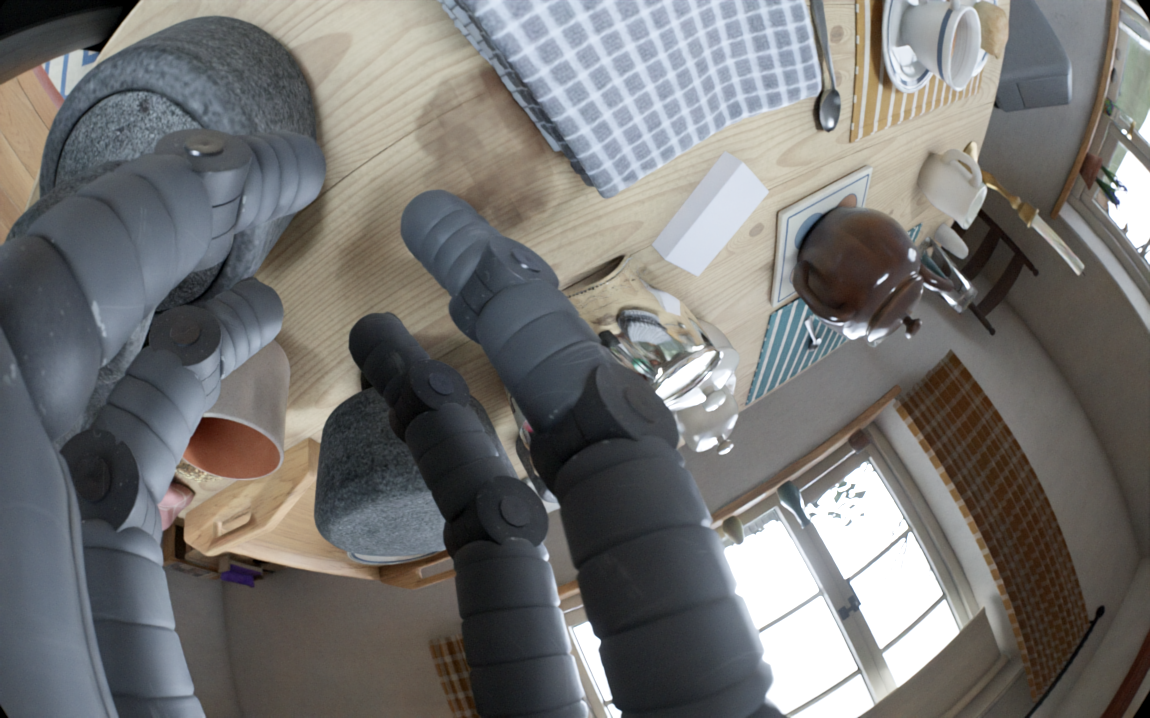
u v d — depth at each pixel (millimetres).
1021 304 796
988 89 243
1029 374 720
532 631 55
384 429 187
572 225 252
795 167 277
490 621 55
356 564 586
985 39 139
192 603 1058
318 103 132
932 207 431
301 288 202
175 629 855
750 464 1016
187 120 63
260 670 1007
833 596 868
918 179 352
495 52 126
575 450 53
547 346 58
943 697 446
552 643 55
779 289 398
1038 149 449
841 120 247
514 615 56
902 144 293
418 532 215
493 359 65
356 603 1117
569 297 255
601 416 51
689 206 265
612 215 257
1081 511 382
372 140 160
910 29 151
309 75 120
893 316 273
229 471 186
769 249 352
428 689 891
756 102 151
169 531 1089
